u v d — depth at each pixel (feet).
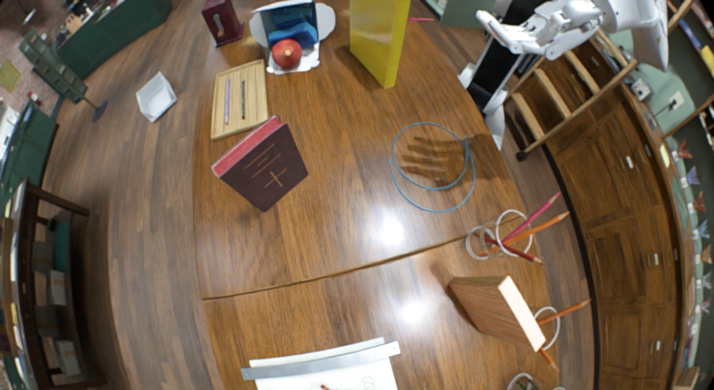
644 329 1.717
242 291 1.178
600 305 3.171
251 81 1.601
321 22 1.560
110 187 4.597
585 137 3.290
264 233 1.273
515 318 0.682
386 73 1.428
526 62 4.788
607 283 3.041
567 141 3.828
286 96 1.559
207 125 1.506
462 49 5.819
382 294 1.174
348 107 1.519
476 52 5.811
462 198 1.325
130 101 5.571
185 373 3.338
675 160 1.418
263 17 1.463
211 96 1.594
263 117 1.488
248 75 1.624
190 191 4.512
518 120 5.037
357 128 1.467
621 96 2.092
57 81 3.047
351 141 1.438
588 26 0.362
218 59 1.740
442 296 1.162
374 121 1.483
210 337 1.087
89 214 4.356
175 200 4.453
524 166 4.639
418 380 1.024
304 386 1.017
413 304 1.154
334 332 1.116
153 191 4.530
